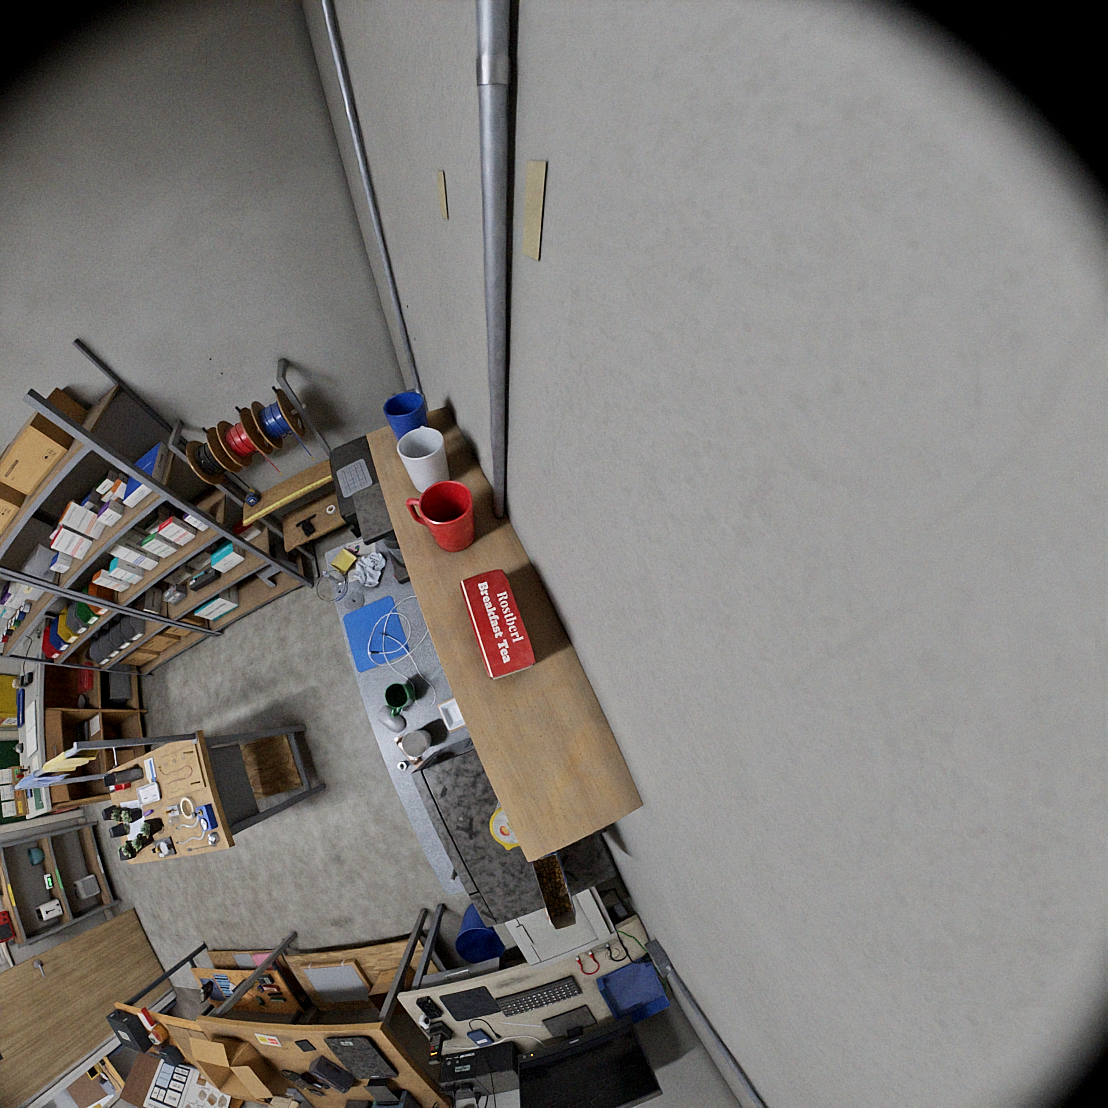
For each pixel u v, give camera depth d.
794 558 0.085
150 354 0.510
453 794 0.593
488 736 0.396
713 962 0.252
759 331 0.056
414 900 1.421
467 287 0.209
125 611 1.059
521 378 0.221
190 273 0.384
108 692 1.484
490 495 0.496
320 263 0.594
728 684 0.145
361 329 0.914
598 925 0.686
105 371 0.421
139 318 0.387
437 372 0.500
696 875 0.254
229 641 1.837
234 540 1.199
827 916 0.081
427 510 0.412
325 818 1.546
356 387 1.171
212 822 0.763
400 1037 0.809
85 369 0.367
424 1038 0.801
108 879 1.133
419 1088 0.442
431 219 0.179
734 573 0.117
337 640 1.855
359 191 0.329
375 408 1.336
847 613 0.069
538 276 0.126
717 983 0.249
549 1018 0.682
